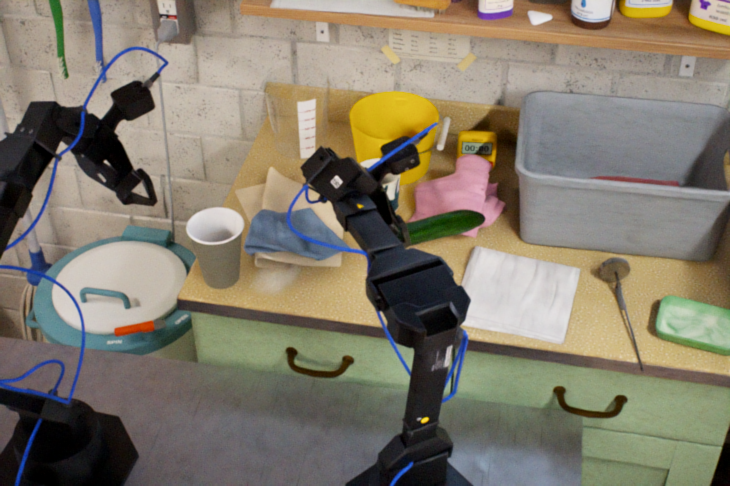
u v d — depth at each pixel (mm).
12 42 2138
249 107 2121
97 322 2030
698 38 1677
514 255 1754
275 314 1676
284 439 1649
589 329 1632
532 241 1777
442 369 1288
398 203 1828
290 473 1599
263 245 1766
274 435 1655
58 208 2408
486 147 1913
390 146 1529
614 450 1746
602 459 1778
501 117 1992
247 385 1736
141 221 2379
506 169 1954
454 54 1945
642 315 1655
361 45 1977
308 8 1762
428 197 1827
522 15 1741
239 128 2160
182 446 1640
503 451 1627
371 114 1969
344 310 1670
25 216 2361
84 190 2357
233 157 2210
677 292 1694
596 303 1676
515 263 1730
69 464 1529
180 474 1599
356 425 1669
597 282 1714
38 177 1353
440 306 1231
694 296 1687
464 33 1727
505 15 1733
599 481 1815
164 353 2055
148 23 2045
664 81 1898
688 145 1868
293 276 1733
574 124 1883
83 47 2110
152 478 1594
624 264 1686
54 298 2089
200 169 2249
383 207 1528
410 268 1284
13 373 1762
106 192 2347
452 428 1662
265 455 1625
